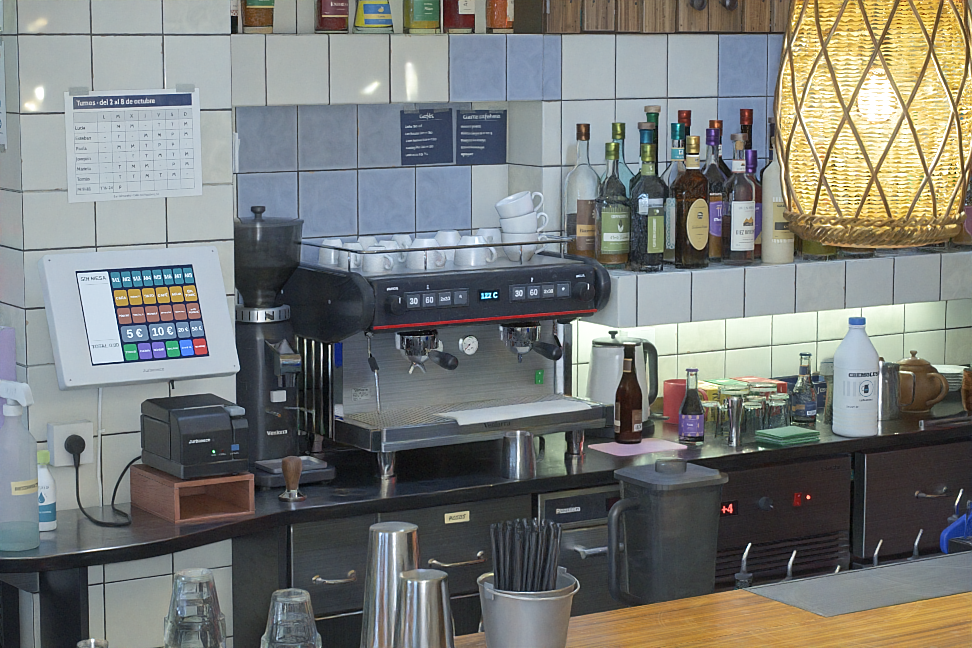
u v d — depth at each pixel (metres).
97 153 4.395
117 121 4.410
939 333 6.050
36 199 4.340
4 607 4.463
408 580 2.771
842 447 5.192
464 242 4.876
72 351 4.259
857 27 2.957
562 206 5.174
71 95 4.354
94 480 4.469
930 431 5.334
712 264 5.168
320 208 5.010
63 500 4.439
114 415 4.477
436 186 5.163
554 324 4.988
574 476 4.796
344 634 4.560
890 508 5.320
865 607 3.175
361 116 5.039
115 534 4.220
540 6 5.095
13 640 4.480
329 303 4.724
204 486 4.560
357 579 4.520
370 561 2.879
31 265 4.350
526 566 2.801
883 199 2.968
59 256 4.303
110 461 4.483
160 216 4.482
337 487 4.655
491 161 5.234
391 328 4.656
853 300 5.279
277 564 4.465
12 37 4.307
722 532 5.056
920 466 5.357
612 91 5.213
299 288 4.839
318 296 4.766
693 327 5.604
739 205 5.103
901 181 2.972
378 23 4.900
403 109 5.095
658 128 5.294
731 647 2.967
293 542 4.474
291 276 4.867
